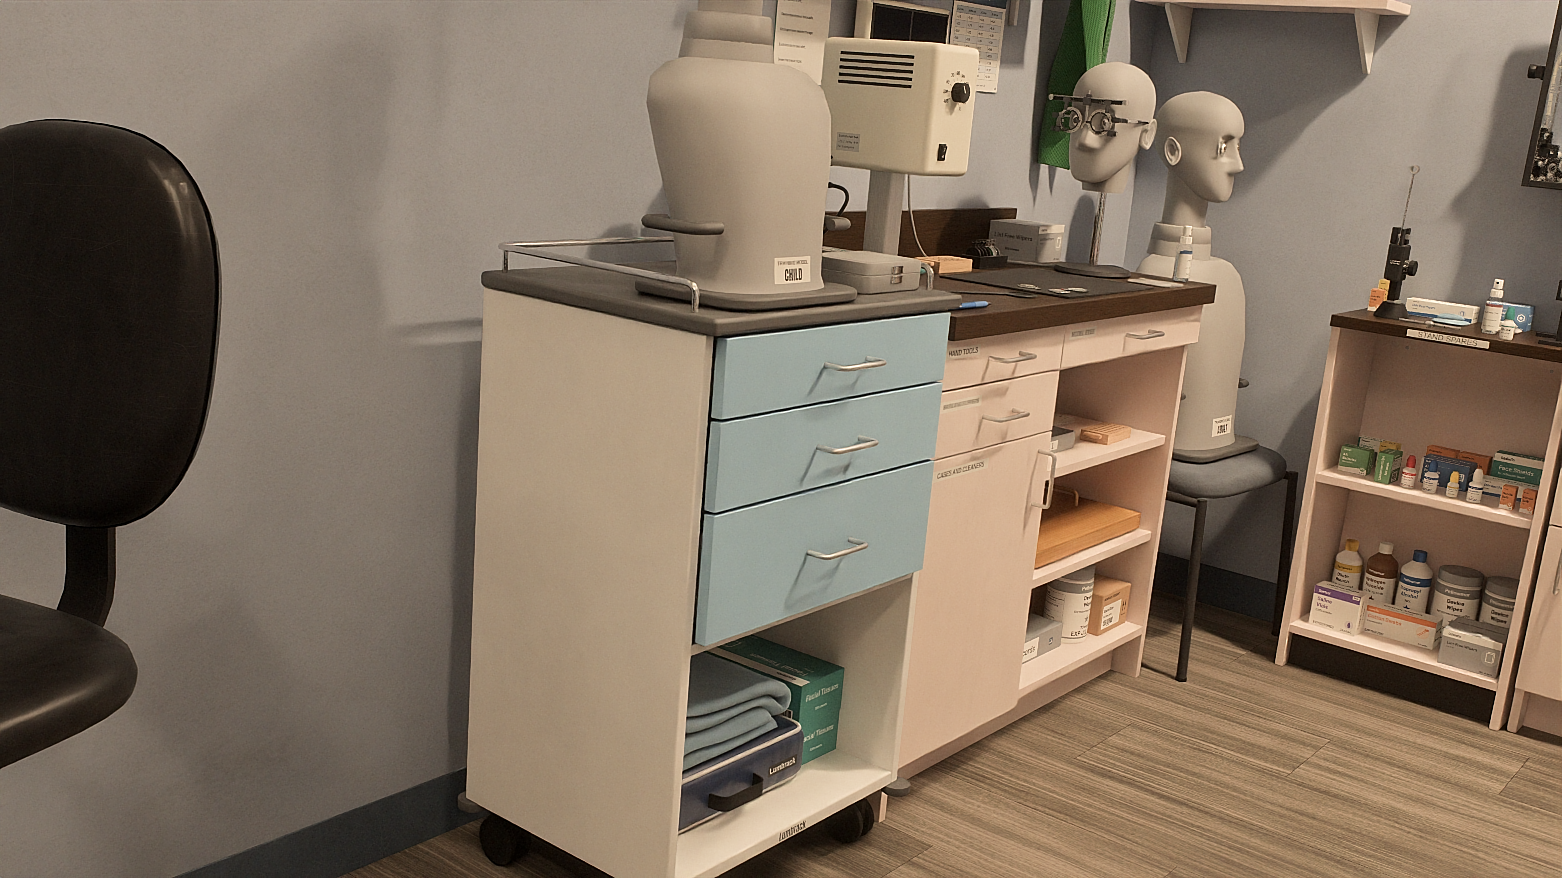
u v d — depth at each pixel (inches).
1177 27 139.80
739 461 74.72
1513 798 110.16
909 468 87.35
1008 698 107.76
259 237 74.22
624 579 77.51
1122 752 112.52
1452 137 128.84
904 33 108.97
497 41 83.10
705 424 73.16
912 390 85.81
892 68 91.08
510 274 80.43
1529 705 123.69
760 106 74.68
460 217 83.68
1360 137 133.62
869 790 93.04
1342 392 130.26
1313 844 100.52
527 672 83.41
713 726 86.41
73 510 55.15
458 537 88.59
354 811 86.60
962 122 92.70
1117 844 98.29
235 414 75.27
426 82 80.00
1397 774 112.65
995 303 97.07
